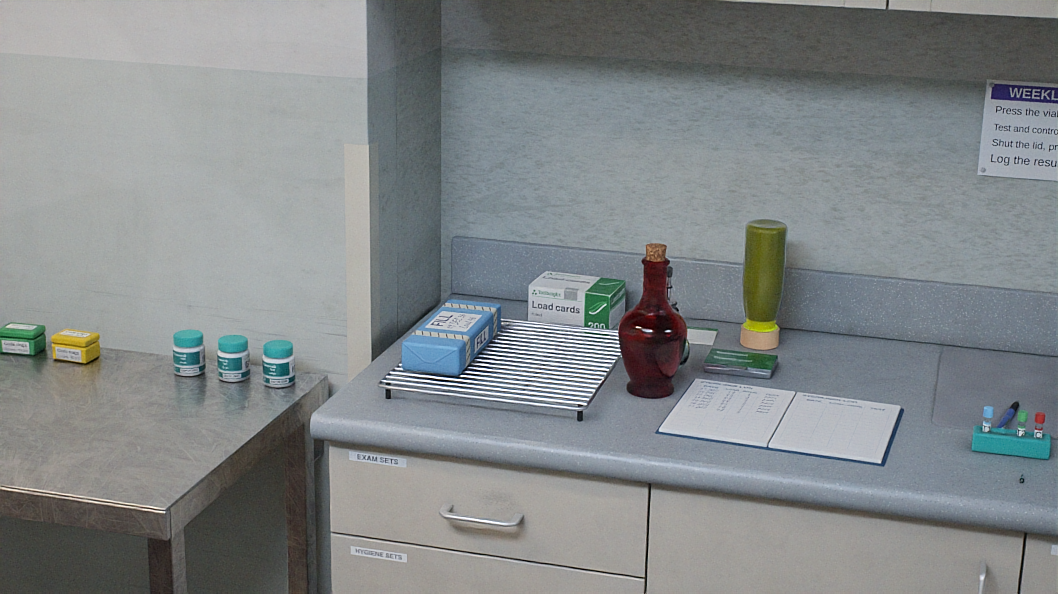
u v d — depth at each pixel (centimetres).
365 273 248.7
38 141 258.2
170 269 258.1
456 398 232.4
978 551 206.3
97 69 251.7
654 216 268.3
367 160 243.3
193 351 249.1
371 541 230.6
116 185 256.5
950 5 213.8
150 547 210.9
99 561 278.0
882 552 209.9
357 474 228.2
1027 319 254.1
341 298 251.2
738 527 214.5
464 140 273.7
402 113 255.6
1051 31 243.2
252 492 265.6
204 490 214.8
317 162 245.8
